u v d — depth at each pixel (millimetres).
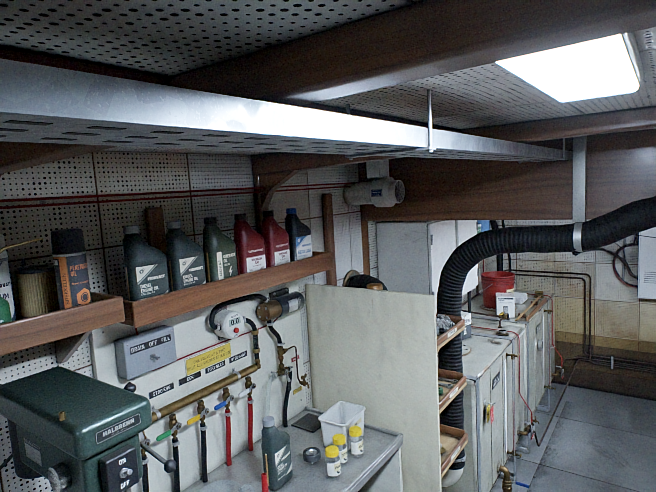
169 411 1363
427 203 2124
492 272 3500
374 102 771
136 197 1350
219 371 1586
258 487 1470
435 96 749
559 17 293
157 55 446
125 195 1266
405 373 1751
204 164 1544
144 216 1372
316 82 405
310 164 1558
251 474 1539
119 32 378
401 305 1723
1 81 251
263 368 1761
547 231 1716
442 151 816
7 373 1093
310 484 1469
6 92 253
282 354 1769
